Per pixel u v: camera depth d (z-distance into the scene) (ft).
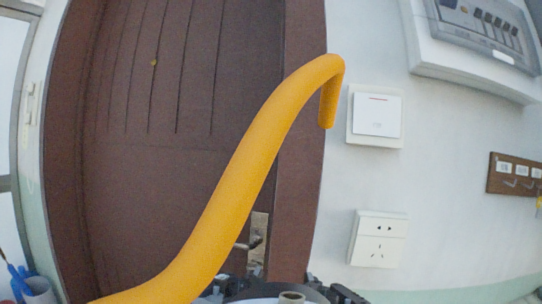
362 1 0.889
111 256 2.615
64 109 2.331
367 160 0.971
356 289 1.010
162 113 2.108
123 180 2.361
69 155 2.512
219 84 1.880
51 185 2.237
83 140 2.655
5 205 2.531
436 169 0.844
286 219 1.084
